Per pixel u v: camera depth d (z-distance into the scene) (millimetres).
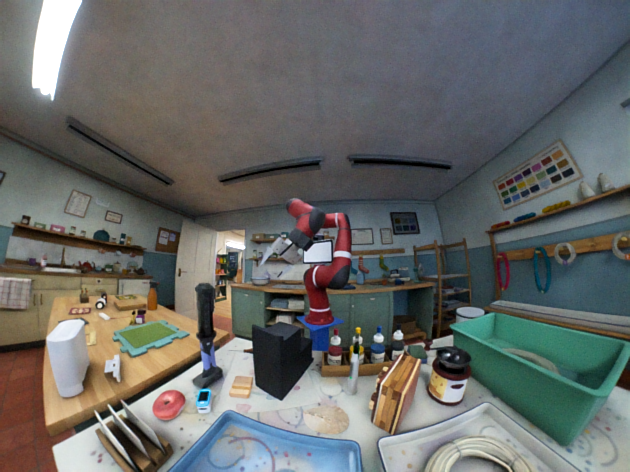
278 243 507
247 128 1005
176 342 383
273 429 137
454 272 1657
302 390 280
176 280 1787
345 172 1689
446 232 1880
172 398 147
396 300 1949
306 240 505
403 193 2068
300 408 215
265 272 2287
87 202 755
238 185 1952
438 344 365
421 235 2084
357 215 2389
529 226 473
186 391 195
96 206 900
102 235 944
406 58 359
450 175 1349
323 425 156
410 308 1801
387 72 485
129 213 1475
